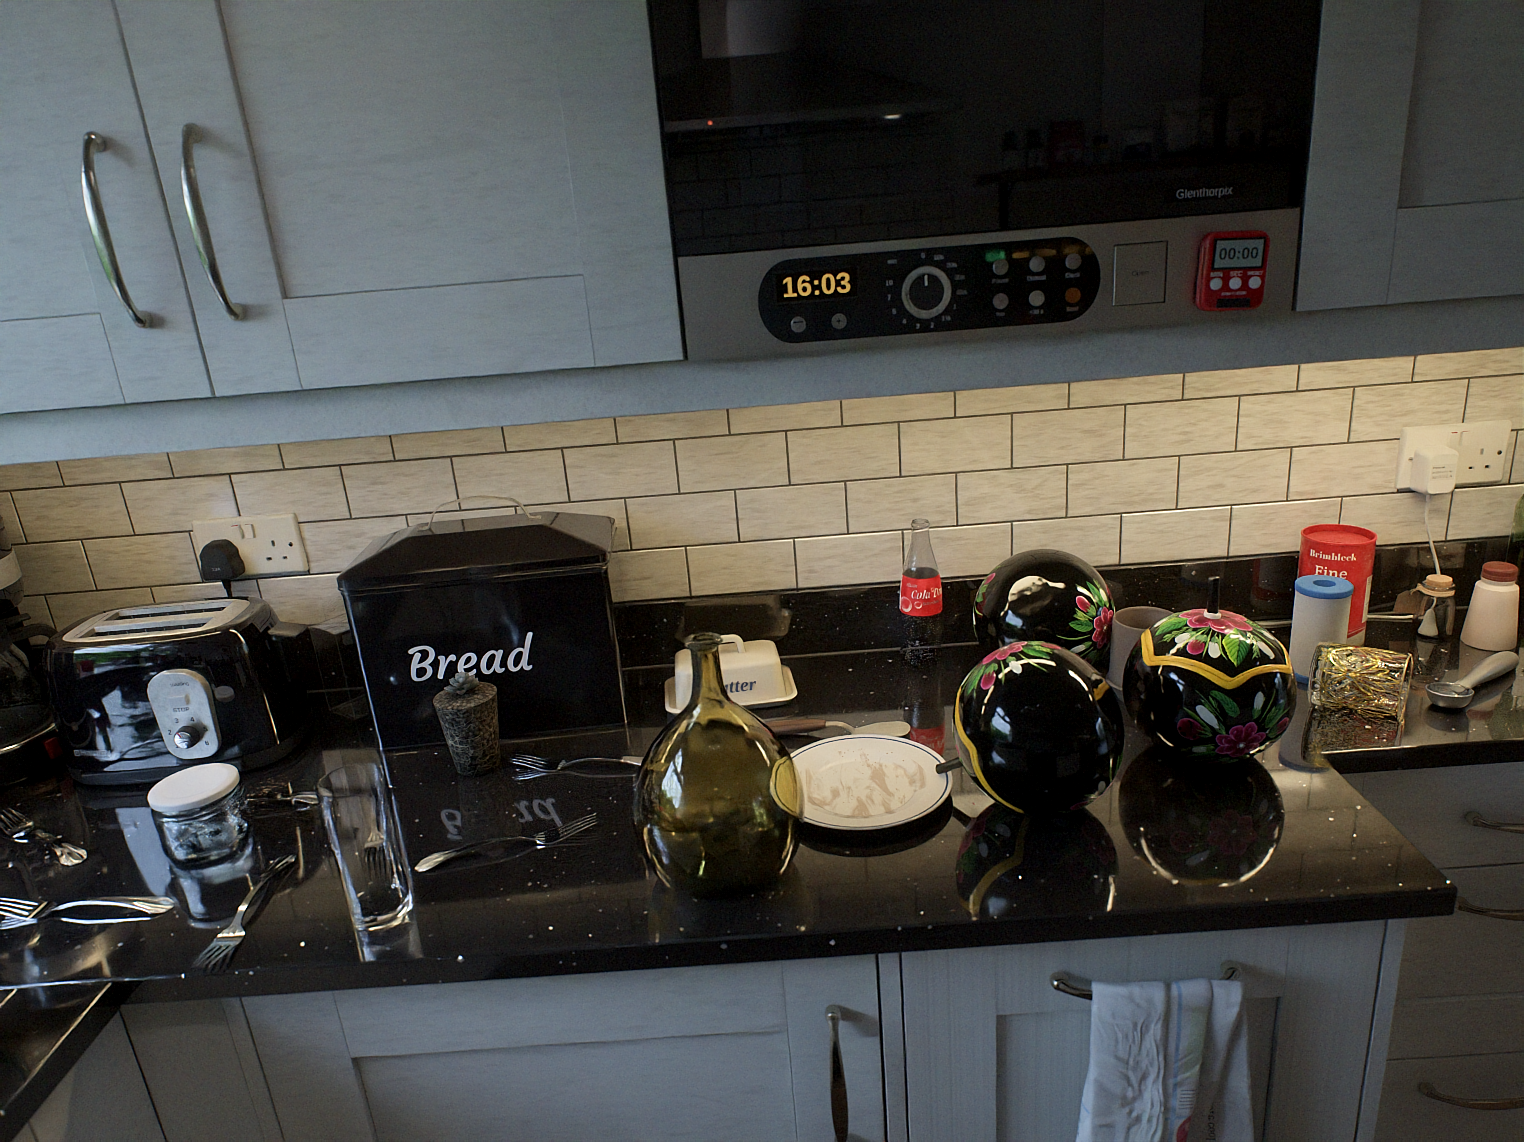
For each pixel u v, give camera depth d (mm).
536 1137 1042
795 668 1460
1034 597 1273
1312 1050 1002
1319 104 945
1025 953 961
